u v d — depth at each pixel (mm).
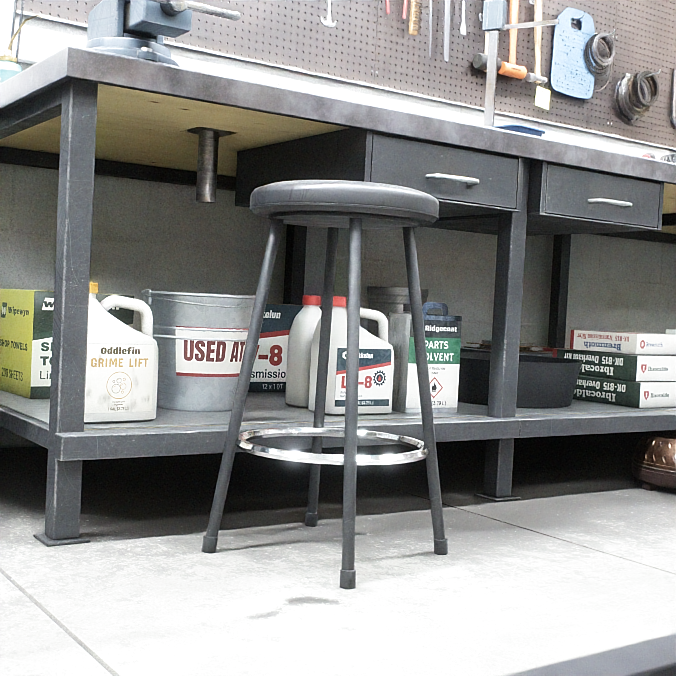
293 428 1907
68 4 2750
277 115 1979
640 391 2741
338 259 3344
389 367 2262
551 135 3888
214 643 1277
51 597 1434
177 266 3006
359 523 2020
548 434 2374
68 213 1715
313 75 3244
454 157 2163
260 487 2355
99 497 2148
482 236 3711
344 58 3285
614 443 3511
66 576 1543
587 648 1330
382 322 2297
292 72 3198
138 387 1908
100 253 2865
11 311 2317
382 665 1229
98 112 2045
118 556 1675
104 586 1500
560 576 1689
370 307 3208
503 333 2336
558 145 2322
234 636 1307
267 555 1731
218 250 3083
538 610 1489
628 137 4118
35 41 2724
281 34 3143
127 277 2917
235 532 1889
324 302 1886
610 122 4050
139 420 1916
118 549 1721
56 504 1733
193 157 2636
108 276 2883
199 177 2207
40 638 1263
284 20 3146
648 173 2513
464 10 3517
